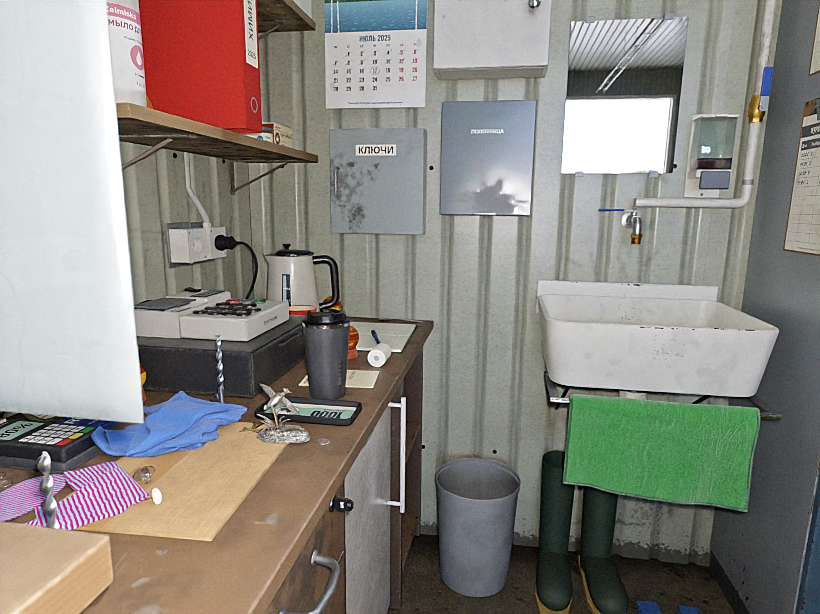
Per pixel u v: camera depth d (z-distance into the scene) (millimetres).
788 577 1217
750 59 1403
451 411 1724
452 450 1749
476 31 1380
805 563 1158
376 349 1178
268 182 1696
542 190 1549
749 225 1475
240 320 1016
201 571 520
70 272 944
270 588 509
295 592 649
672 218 1505
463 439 1735
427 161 1589
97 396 964
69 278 942
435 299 1663
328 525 769
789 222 1251
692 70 1428
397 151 1530
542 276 1595
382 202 1565
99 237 1082
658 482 1170
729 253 1508
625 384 1225
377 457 1207
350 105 1582
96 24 791
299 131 1647
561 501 1561
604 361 1217
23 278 854
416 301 1675
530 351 1644
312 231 1689
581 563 1633
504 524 1494
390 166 1542
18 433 743
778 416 1115
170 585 500
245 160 1546
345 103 1583
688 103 1444
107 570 362
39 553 343
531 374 1657
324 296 1722
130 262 1169
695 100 1440
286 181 1673
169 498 639
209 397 986
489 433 1716
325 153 1635
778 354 1303
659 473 1168
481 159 1446
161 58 1060
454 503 1482
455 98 1546
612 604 1408
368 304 1705
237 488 664
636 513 1684
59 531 366
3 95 859
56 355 880
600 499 1541
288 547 558
